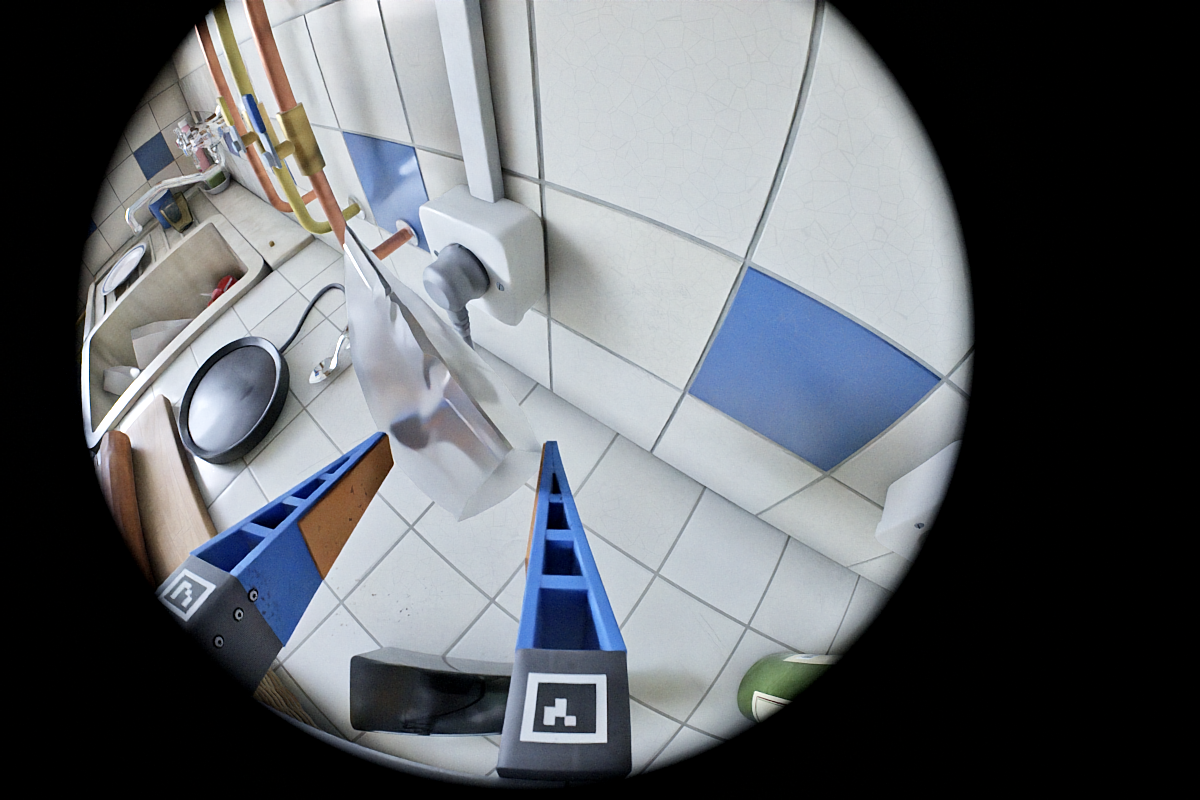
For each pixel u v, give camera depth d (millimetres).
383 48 204
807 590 243
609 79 141
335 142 334
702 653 230
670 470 335
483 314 376
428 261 377
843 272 126
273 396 391
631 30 119
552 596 67
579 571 74
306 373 436
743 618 242
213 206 821
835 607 224
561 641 71
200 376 424
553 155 190
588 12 122
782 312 160
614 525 309
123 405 405
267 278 565
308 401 411
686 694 209
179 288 715
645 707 208
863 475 176
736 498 296
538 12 134
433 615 270
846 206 109
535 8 133
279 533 76
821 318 146
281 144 218
